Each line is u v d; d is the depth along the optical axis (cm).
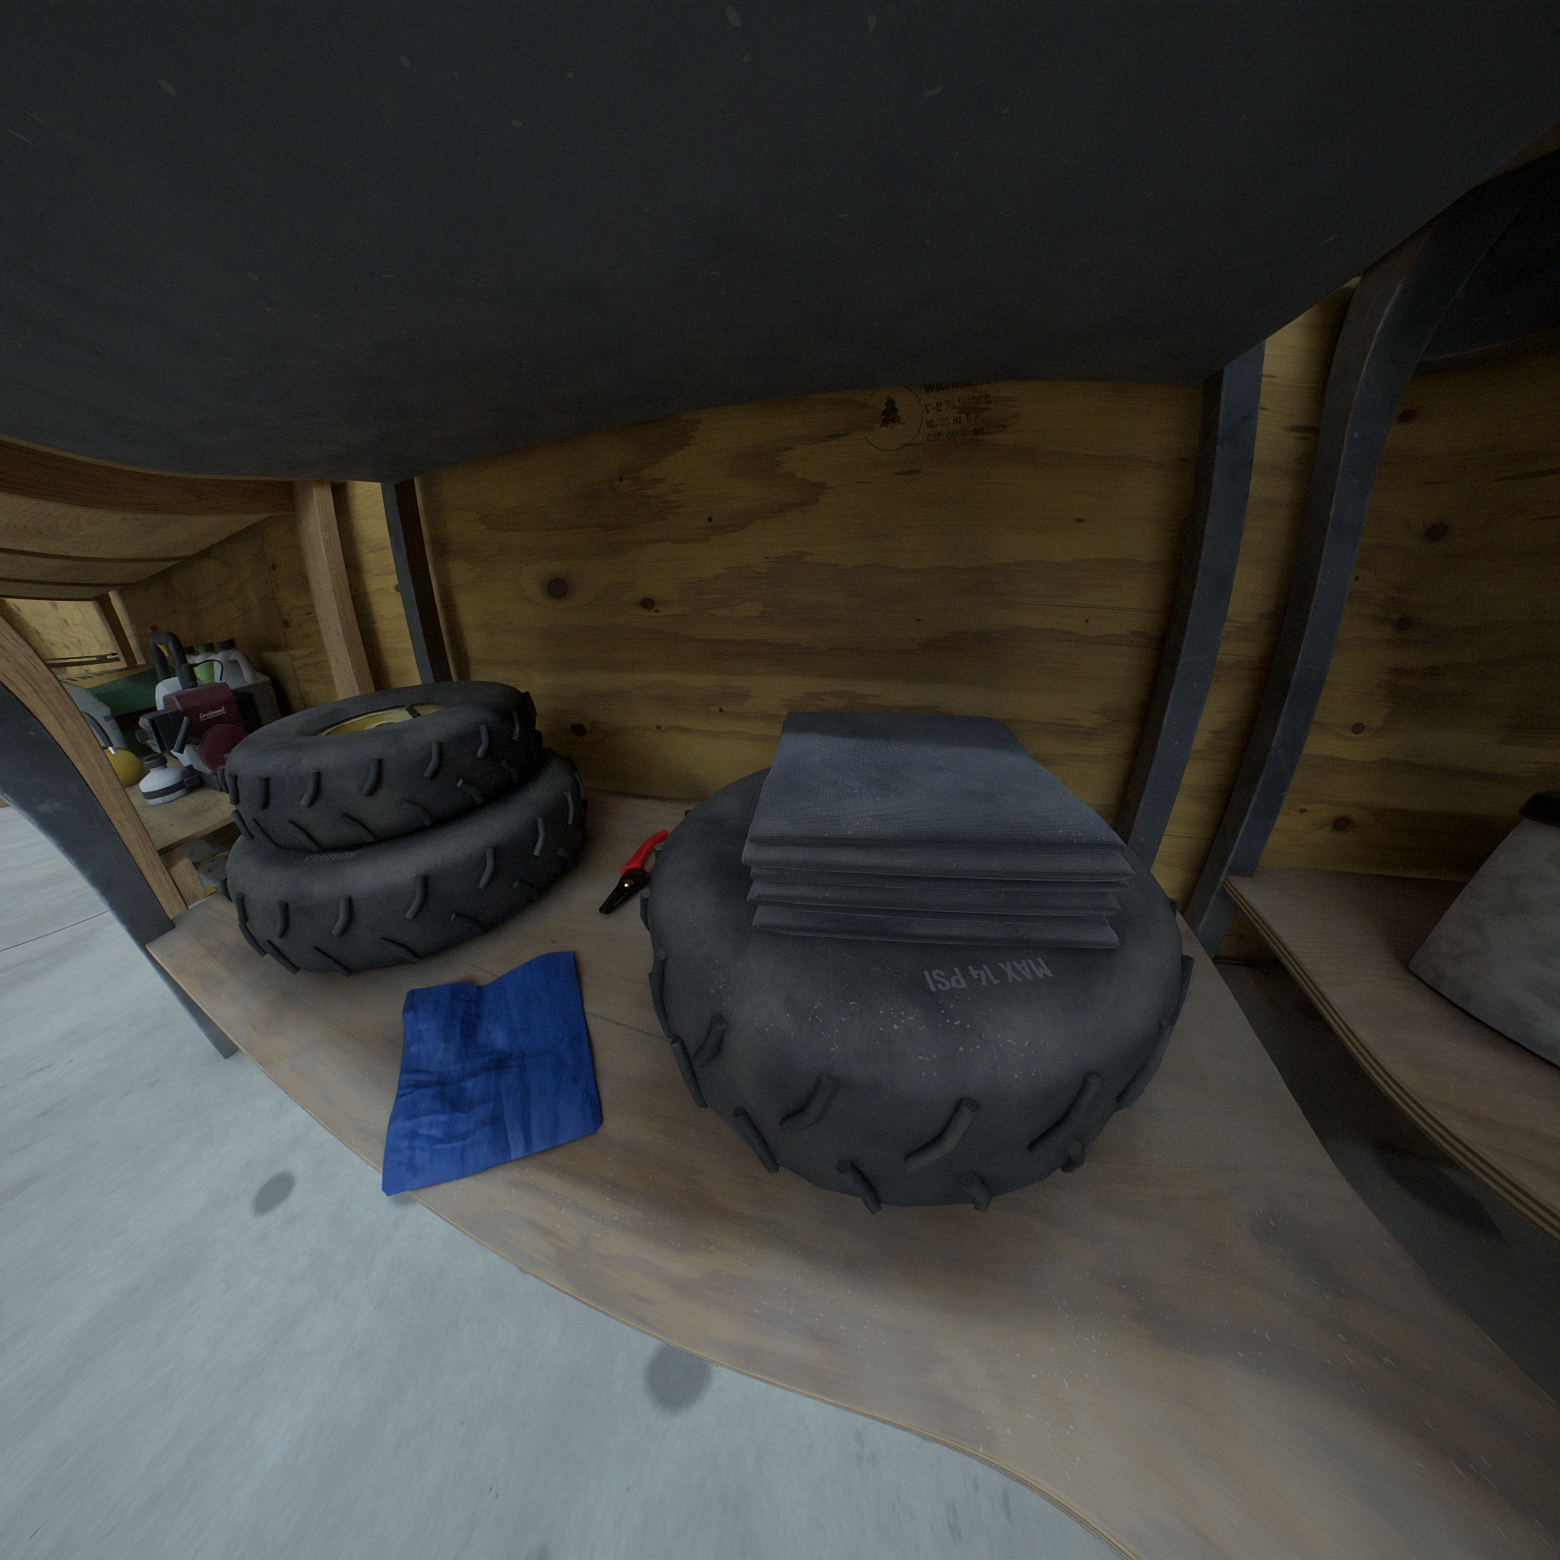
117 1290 27.0
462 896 39.9
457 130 11.5
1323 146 12.4
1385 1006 29.0
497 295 22.0
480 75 10.3
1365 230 15.0
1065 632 51.9
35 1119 36.8
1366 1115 35.9
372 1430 21.7
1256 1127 23.3
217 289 16.1
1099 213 15.7
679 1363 26.0
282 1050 29.3
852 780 27.6
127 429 25.9
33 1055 42.6
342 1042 31.1
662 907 28.0
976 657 56.0
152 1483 21.5
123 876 35.4
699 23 9.5
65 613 162.9
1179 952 23.0
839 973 21.4
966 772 28.4
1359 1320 15.3
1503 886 26.1
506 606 73.7
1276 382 35.5
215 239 14.1
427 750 38.6
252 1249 28.5
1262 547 41.9
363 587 82.7
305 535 72.5
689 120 12.3
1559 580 33.5
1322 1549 12.1
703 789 75.4
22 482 41.1
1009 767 29.1
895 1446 21.5
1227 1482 12.6
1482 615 35.8
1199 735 51.0
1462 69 11.6
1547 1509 13.2
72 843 32.0
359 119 11.0
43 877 76.7
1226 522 37.3
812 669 62.7
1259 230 15.1
